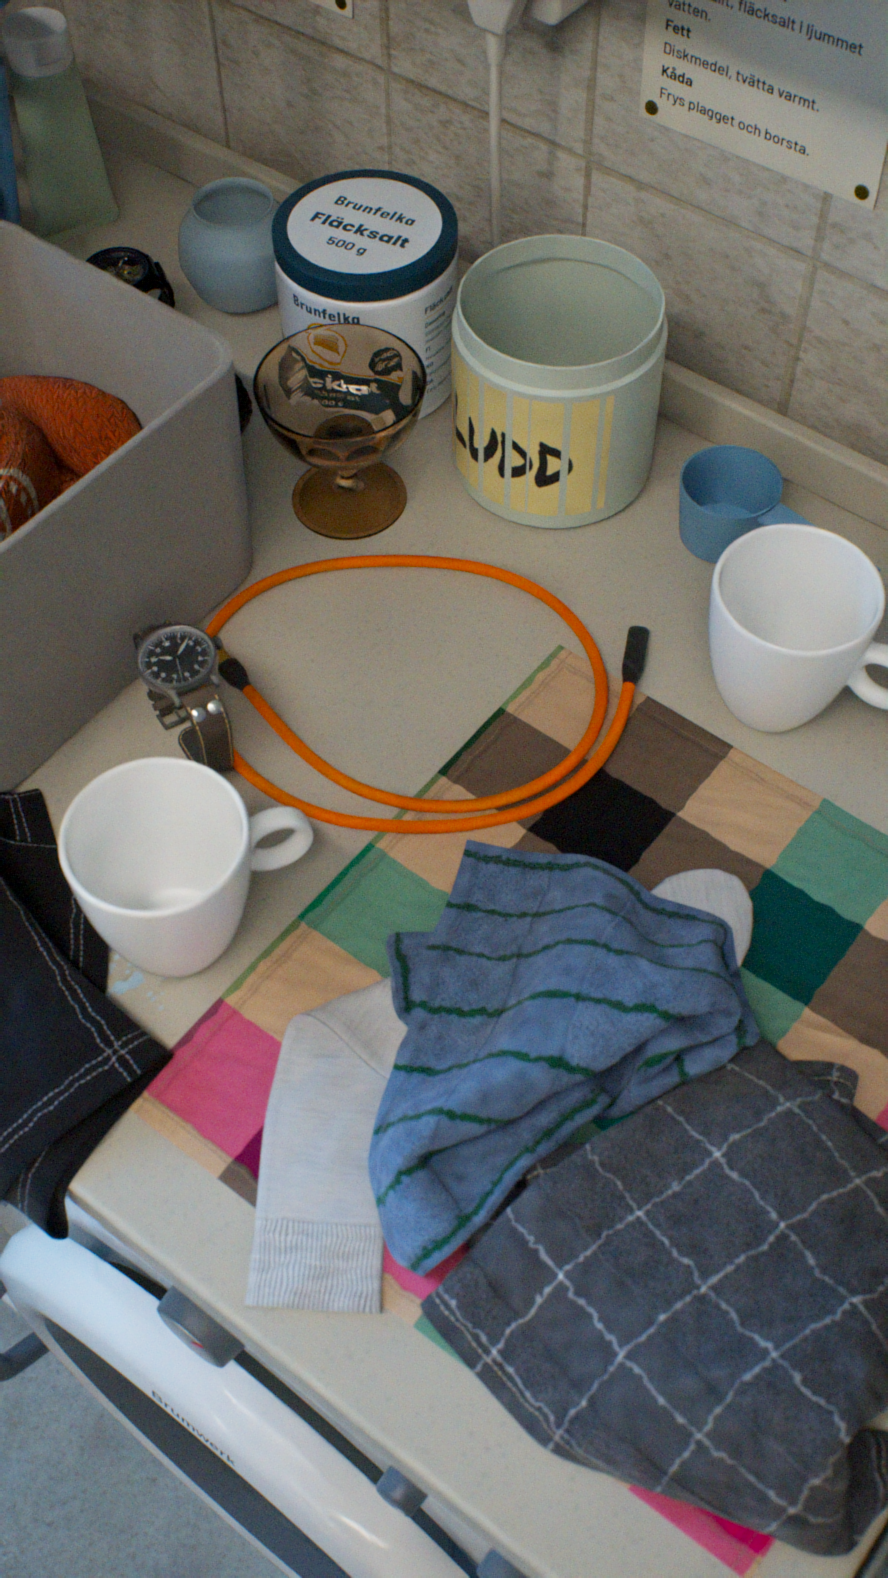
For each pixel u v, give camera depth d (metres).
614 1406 0.616
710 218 0.931
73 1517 1.467
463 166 1.027
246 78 1.099
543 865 0.788
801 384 0.973
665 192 0.939
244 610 0.889
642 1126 0.681
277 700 0.854
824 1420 0.577
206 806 0.739
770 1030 0.742
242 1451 0.868
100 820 0.731
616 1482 0.634
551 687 0.856
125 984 0.760
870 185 0.845
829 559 0.804
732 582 0.811
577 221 0.997
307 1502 0.861
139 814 0.745
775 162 0.873
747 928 0.770
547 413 0.846
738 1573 0.614
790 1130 0.673
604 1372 0.623
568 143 0.960
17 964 0.738
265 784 0.816
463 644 0.874
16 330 0.899
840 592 0.811
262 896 0.787
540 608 0.887
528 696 0.852
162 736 0.842
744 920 0.772
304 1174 0.704
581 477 0.884
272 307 1.032
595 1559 0.618
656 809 0.811
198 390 0.769
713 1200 0.657
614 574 0.901
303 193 0.923
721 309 0.973
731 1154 0.667
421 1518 1.184
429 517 0.927
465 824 0.800
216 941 0.721
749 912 0.775
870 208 0.855
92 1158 0.713
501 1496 0.632
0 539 0.820
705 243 0.946
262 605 0.891
